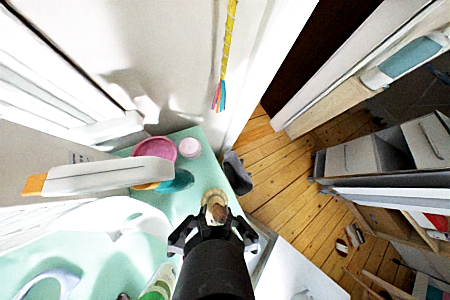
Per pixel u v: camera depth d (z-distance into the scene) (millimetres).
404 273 990
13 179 84
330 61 668
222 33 176
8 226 100
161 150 294
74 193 73
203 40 173
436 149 479
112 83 165
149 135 308
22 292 154
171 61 178
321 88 769
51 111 143
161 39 148
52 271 169
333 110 860
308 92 857
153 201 251
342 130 1711
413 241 817
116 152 275
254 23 184
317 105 950
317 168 1140
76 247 193
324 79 732
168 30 143
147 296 141
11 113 123
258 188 1035
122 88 178
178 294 67
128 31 126
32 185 64
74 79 126
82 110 162
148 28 132
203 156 321
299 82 944
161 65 177
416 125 598
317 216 1043
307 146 1392
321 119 965
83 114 168
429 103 1617
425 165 497
